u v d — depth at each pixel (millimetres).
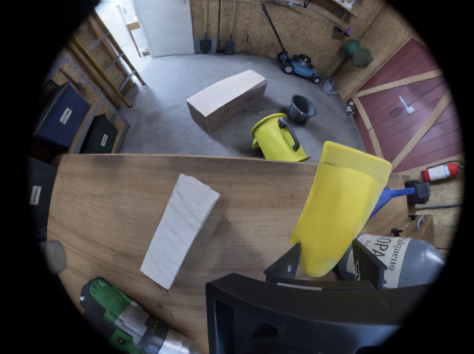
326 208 88
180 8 777
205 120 957
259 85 1125
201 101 932
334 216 76
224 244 158
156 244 116
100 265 97
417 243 53
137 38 1360
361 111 1561
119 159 160
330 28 1041
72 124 369
